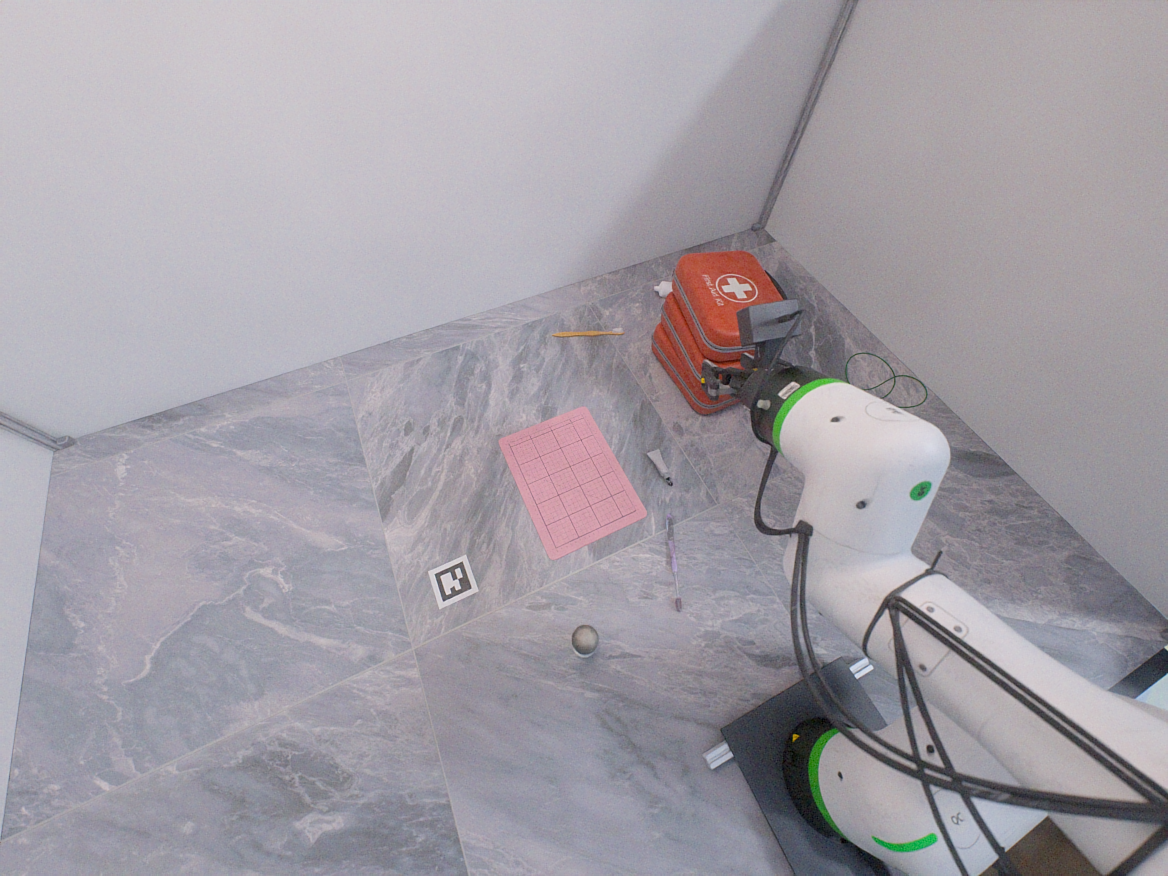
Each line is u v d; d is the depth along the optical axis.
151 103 0.624
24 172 0.625
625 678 0.766
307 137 0.729
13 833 0.654
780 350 0.496
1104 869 0.276
